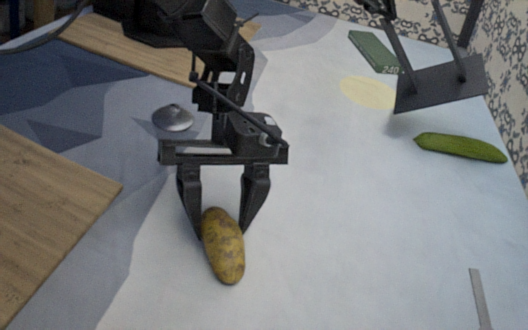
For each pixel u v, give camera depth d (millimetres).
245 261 410
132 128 580
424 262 449
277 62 901
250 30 1012
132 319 314
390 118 771
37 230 362
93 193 434
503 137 761
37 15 1541
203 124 633
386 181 590
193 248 410
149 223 427
